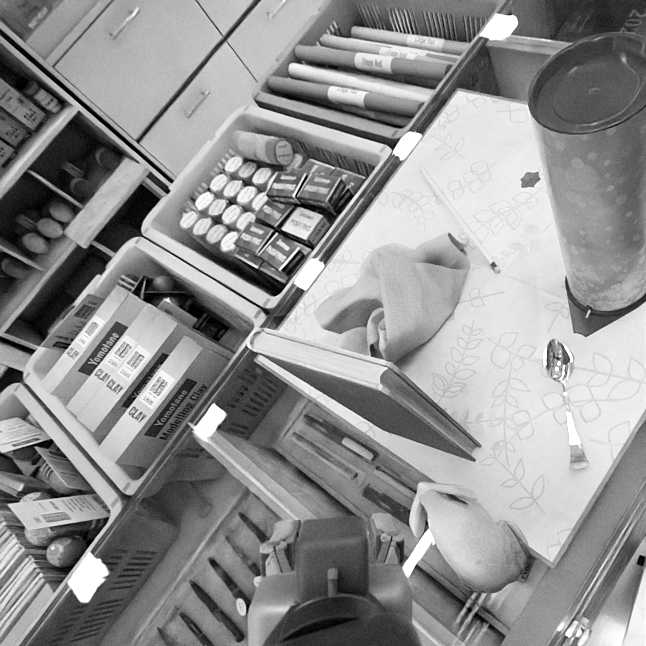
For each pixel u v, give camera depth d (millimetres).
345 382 343
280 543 231
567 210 386
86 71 1728
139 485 667
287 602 160
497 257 586
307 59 938
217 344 776
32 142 1729
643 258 443
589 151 322
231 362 694
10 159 1724
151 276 922
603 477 458
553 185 373
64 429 767
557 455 479
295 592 164
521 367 525
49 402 792
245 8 2019
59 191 1819
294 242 775
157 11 1805
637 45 325
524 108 660
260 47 2130
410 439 530
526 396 511
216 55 2014
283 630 138
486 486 490
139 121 1913
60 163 2064
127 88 1838
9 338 1886
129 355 675
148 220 888
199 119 2072
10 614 658
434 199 653
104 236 2250
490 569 408
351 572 158
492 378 531
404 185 680
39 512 654
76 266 2274
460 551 400
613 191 354
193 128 2069
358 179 780
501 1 790
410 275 531
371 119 915
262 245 770
